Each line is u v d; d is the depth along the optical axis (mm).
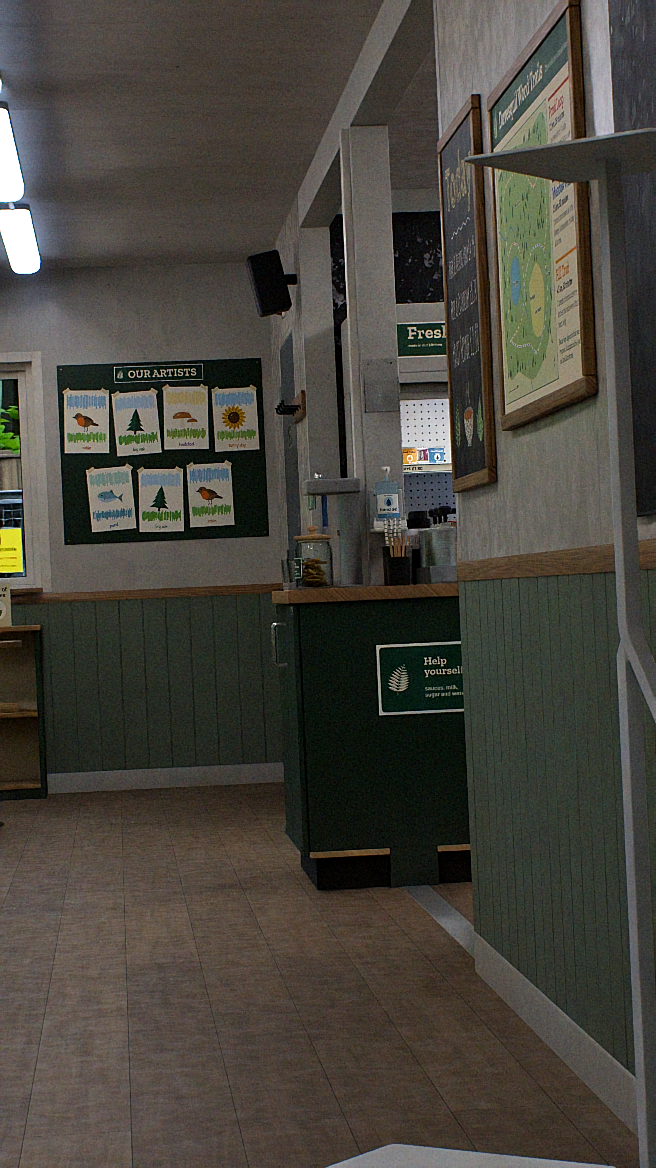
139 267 12258
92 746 12216
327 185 9220
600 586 4219
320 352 10267
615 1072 4270
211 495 12271
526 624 4999
